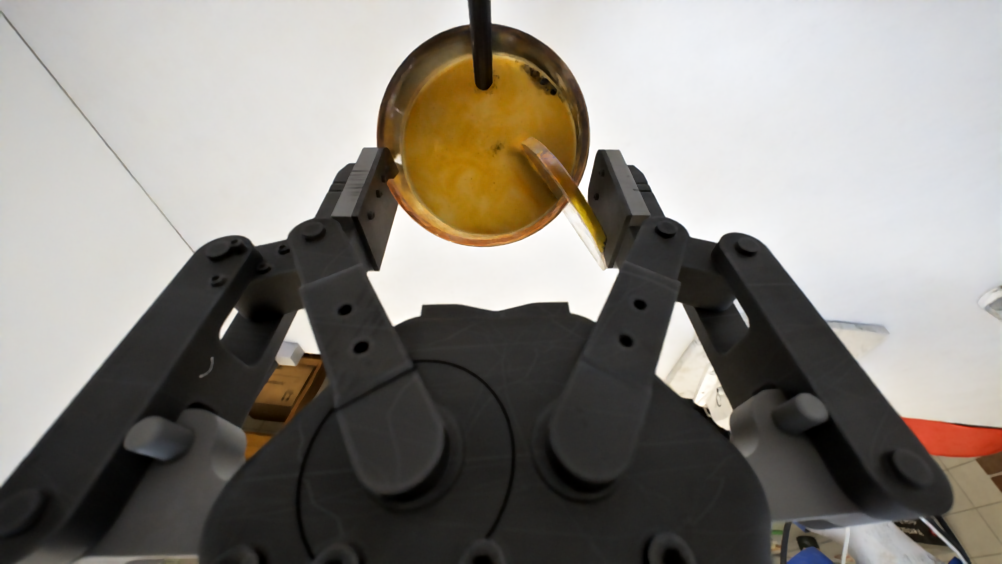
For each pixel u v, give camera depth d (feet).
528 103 0.391
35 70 1.264
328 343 0.191
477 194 0.410
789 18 0.989
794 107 1.145
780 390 0.225
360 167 0.337
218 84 1.271
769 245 1.530
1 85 1.189
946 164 1.224
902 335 1.845
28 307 1.305
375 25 1.097
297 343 2.495
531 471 0.171
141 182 1.618
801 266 1.593
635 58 1.092
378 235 0.342
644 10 1.008
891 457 0.174
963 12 0.946
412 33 1.102
